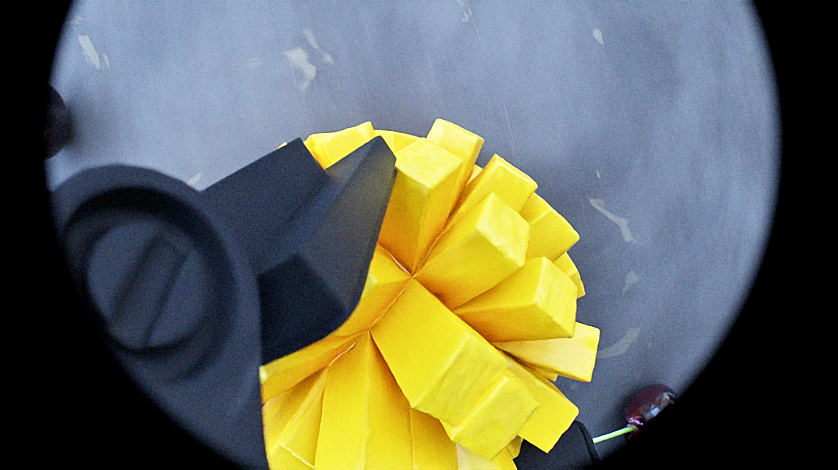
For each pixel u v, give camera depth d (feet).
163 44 0.314
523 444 0.239
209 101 0.315
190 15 0.318
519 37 0.349
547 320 0.174
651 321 0.344
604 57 0.357
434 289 0.212
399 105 0.332
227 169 0.313
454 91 0.338
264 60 0.323
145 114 0.308
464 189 0.278
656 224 0.351
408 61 0.336
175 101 0.312
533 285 0.183
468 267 0.187
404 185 0.186
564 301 0.182
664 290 0.347
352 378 0.179
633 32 0.363
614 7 0.362
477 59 0.343
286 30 0.327
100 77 0.305
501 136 0.340
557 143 0.345
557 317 0.173
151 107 0.309
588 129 0.349
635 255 0.346
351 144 0.238
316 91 0.326
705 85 0.369
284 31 0.326
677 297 0.349
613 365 0.336
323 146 0.230
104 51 0.307
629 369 0.338
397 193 0.192
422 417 0.176
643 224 0.349
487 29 0.346
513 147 0.340
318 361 0.177
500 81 0.344
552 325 0.174
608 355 0.337
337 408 0.168
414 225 0.194
